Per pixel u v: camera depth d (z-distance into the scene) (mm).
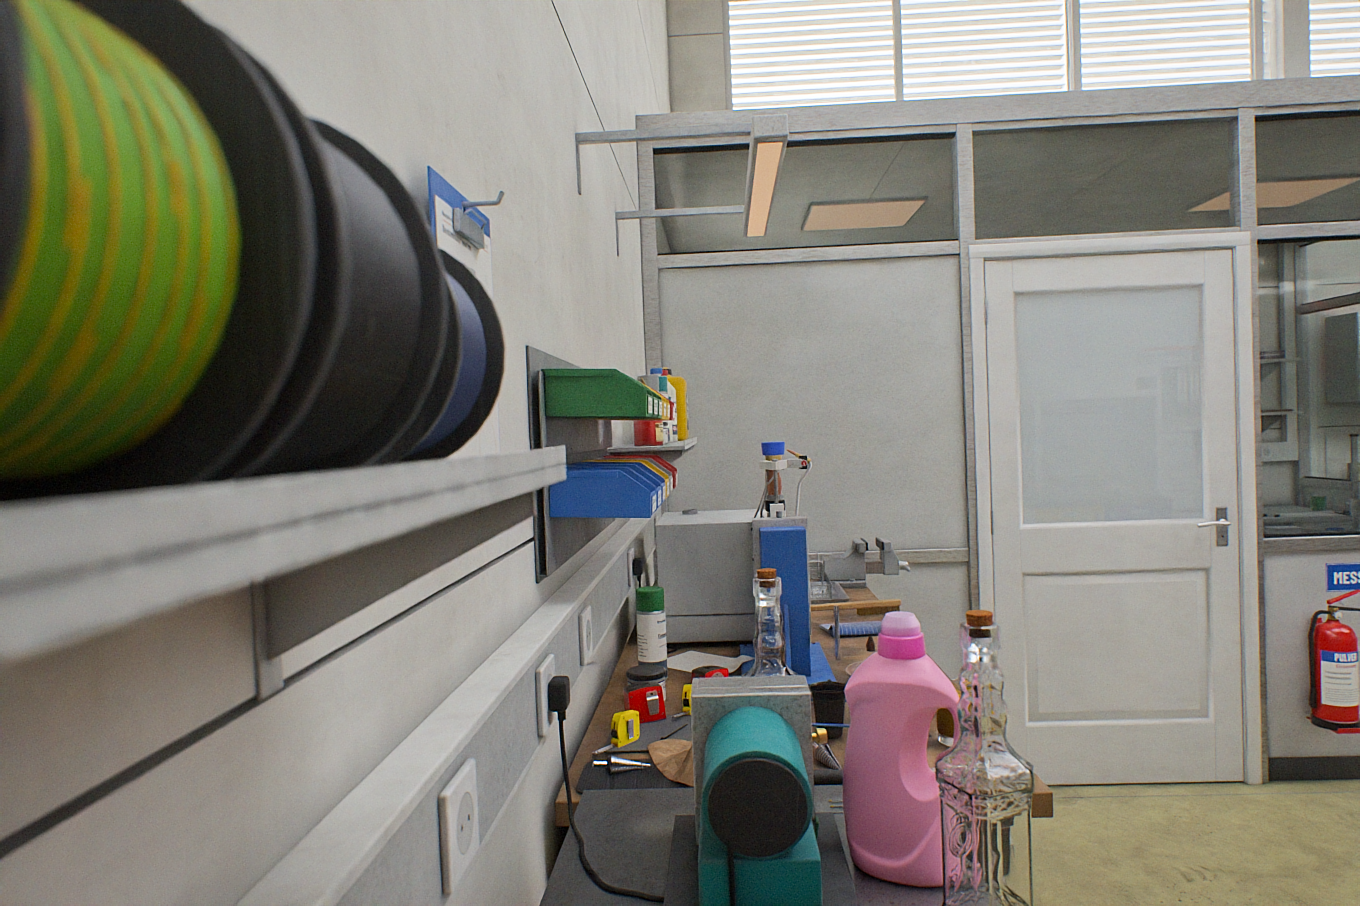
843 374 3527
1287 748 3488
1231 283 3428
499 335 592
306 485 238
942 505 3524
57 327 182
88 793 433
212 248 227
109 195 188
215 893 513
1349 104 3391
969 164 3460
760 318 3536
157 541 175
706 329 3547
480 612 1078
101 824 424
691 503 3571
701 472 3565
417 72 922
